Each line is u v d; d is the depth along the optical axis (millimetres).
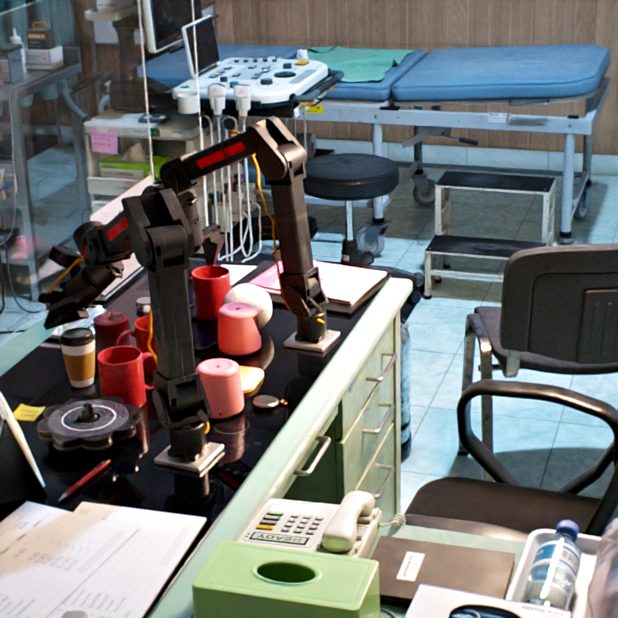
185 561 1872
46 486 2085
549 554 1772
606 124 6007
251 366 2487
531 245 4652
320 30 6265
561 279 2912
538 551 1802
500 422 3815
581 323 2974
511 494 2603
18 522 1974
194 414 2140
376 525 1944
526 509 2547
